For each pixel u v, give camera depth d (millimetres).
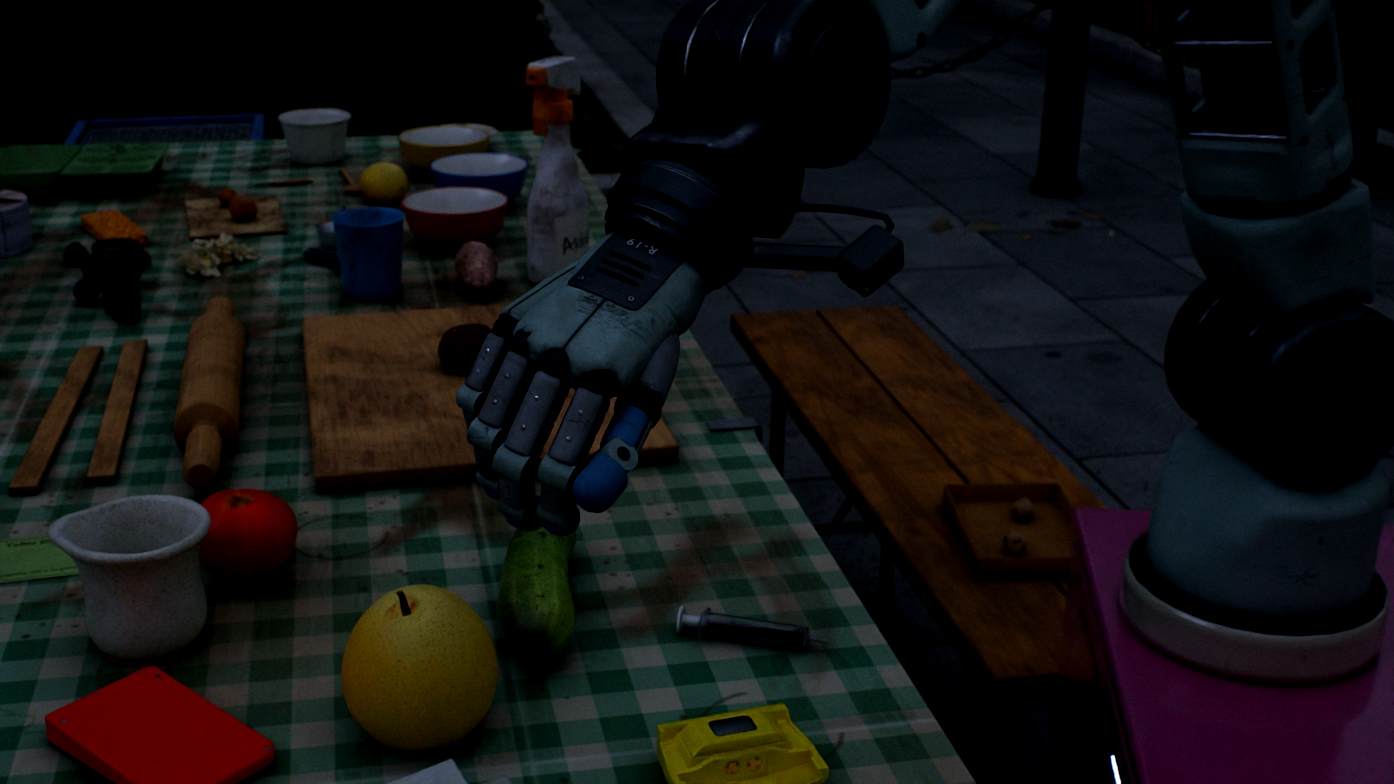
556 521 644
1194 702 1104
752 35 686
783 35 675
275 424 1290
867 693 929
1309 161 1018
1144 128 5801
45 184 1916
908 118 5901
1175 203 4813
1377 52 4919
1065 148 4820
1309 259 1051
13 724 887
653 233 676
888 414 2041
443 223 1700
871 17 708
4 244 1702
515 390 641
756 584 1051
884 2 719
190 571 943
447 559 1078
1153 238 4455
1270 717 1087
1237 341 1097
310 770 852
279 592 1032
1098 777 1189
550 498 636
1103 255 4295
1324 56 1025
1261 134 1026
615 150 4793
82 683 928
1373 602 1151
